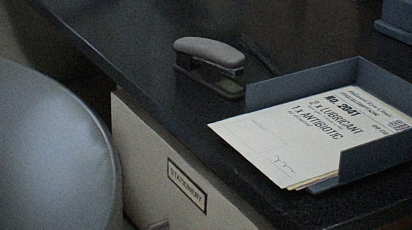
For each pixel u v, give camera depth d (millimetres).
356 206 752
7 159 1152
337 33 1152
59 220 985
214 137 866
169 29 1151
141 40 1110
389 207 757
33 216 1024
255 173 801
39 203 1044
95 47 1084
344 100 919
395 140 789
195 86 981
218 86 962
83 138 1098
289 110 893
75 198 1004
